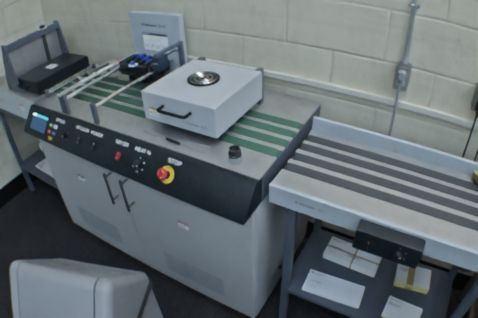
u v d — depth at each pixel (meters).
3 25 1.911
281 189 1.137
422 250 0.930
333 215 1.088
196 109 1.204
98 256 1.983
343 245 1.587
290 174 1.198
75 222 2.061
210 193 1.172
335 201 1.092
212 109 1.169
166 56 1.455
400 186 1.132
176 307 1.731
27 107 1.702
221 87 1.285
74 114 1.492
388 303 1.372
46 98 1.642
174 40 1.645
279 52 1.514
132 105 1.526
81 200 1.822
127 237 1.769
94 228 1.943
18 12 1.978
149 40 1.719
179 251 1.565
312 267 1.547
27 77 1.683
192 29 1.663
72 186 1.786
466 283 1.659
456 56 1.149
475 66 1.128
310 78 1.512
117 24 1.879
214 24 1.589
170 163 1.242
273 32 1.473
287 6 1.376
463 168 1.166
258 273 1.415
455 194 1.090
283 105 1.481
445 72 1.204
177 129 1.359
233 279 1.470
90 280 0.868
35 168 2.223
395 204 1.072
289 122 1.373
